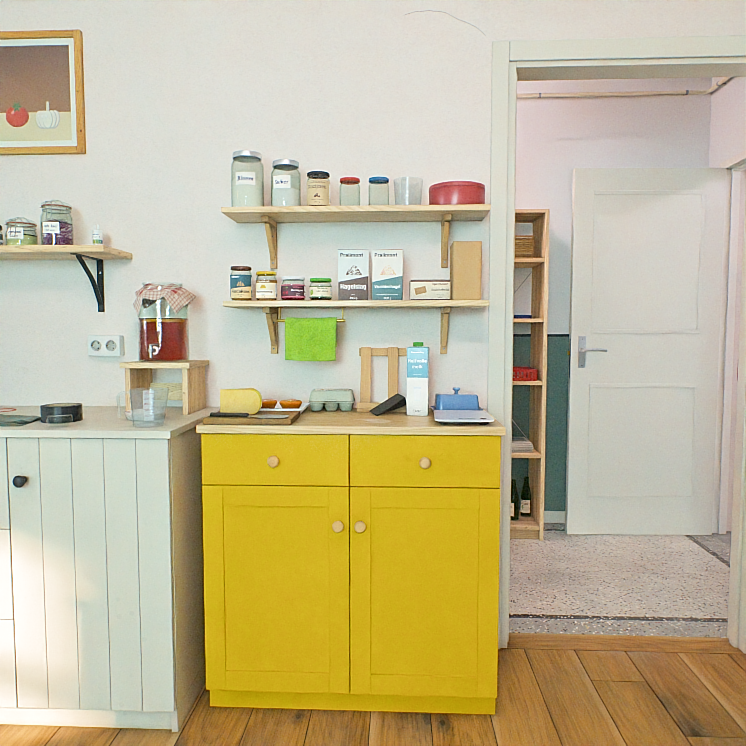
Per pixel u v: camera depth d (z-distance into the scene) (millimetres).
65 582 1744
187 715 1858
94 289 2190
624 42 2078
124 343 2242
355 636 1825
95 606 1744
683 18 2075
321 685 1840
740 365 2243
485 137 2132
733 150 3295
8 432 1709
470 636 1816
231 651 1855
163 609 1735
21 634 1761
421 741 1740
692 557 3156
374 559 1814
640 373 3437
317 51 2139
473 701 1862
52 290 2241
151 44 2165
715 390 3438
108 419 1908
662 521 3493
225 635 1851
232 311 2215
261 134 2168
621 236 3387
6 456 1728
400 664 1832
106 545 1733
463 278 1993
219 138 2176
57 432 1702
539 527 3401
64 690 1766
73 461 1718
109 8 2163
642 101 3550
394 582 1816
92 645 1753
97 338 2205
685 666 2129
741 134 3218
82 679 1761
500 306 2157
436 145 2142
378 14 2121
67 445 1716
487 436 1766
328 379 2216
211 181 2187
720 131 3428
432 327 2185
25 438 1721
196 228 2201
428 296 2017
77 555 1737
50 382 2265
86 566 1737
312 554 1822
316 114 2154
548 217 3284
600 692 1976
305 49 2141
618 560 3115
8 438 1723
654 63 2089
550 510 3736
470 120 2131
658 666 2129
